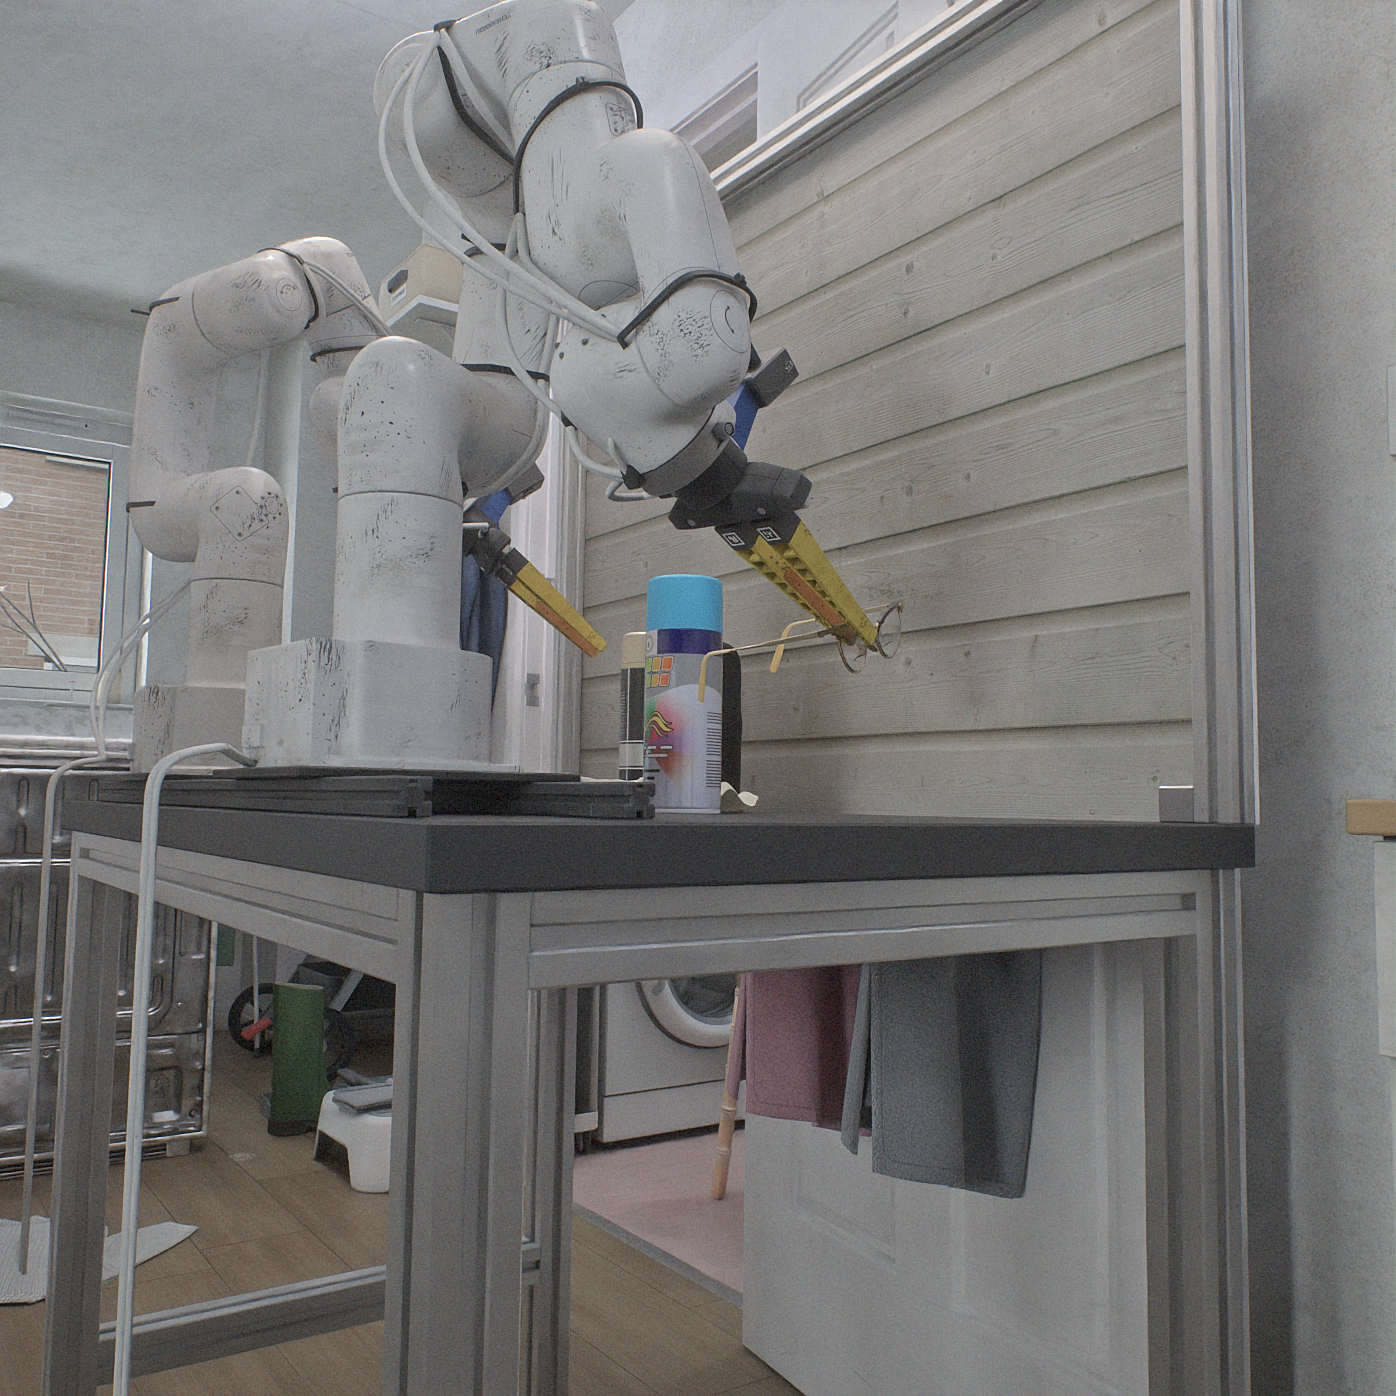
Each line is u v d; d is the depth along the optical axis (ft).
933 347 3.862
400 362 2.556
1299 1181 3.929
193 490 3.672
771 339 4.551
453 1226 1.749
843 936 2.196
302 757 2.351
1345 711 3.899
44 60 8.611
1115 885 2.641
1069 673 3.362
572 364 2.390
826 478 4.247
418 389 2.555
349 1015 13.150
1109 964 4.015
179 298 3.824
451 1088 1.760
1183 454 3.115
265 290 3.691
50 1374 4.130
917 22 5.175
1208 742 2.916
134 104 9.145
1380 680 3.817
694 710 3.280
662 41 7.564
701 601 3.312
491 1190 1.787
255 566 3.624
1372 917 3.794
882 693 3.957
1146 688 3.162
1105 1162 3.981
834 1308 5.233
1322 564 3.989
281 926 2.352
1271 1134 4.014
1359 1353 3.748
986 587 3.624
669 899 1.990
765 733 4.439
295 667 2.403
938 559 3.790
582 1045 9.415
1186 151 3.049
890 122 4.089
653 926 2.010
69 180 10.299
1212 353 2.957
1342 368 3.973
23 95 9.049
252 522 3.619
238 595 3.595
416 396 2.551
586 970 1.895
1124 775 3.200
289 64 8.613
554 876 1.837
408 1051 1.826
